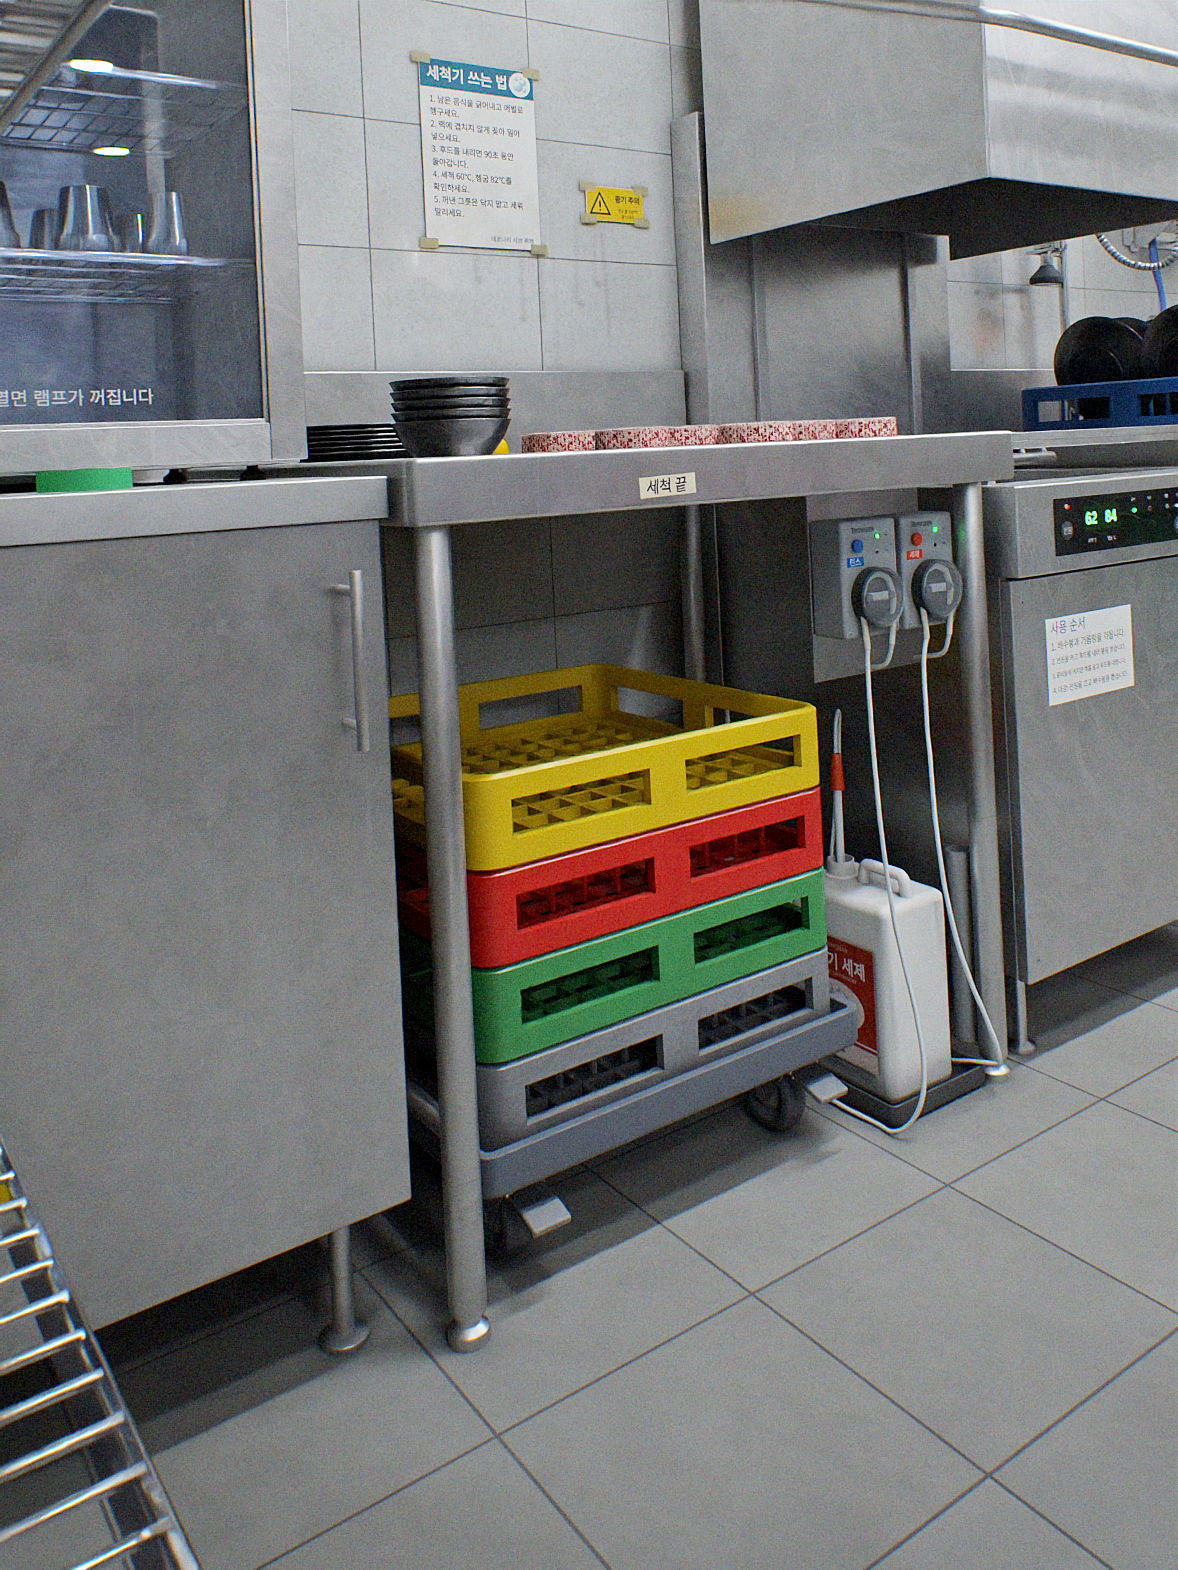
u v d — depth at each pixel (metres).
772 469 1.473
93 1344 0.381
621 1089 1.413
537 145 2.151
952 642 1.834
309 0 1.923
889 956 1.664
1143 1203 1.445
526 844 1.352
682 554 2.227
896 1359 1.219
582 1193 1.514
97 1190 1.087
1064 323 2.863
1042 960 1.764
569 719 1.962
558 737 1.898
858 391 2.469
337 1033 1.214
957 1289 1.315
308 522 1.191
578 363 2.187
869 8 1.892
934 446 1.635
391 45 2.000
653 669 2.262
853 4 1.913
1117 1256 1.355
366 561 1.244
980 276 2.806
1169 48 2.023
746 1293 1.323
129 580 1.115
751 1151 1.588
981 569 1.729
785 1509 1.053
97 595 1.100
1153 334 2.431
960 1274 1.338
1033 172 1.816
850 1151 1.578
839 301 2.446
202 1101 1.139
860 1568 0.995
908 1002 1.679
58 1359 0.404
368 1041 1.232
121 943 1.103
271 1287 1.367
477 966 1.334
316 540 1.215
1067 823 1.805
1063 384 2.671
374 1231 1.458
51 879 1.072
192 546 1.148
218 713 1.157
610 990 1.487
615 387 2.209
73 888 1.082
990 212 2.520
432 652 1.256
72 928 1.081
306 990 1.198
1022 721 1.753
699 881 1.485
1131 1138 1.578
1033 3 1.826
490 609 2.075
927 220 2.562
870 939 1.678
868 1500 1.059
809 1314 1.287
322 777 1.212
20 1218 0.450
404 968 1.581
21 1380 1.243
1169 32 2.025
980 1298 1.299
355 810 1.231
